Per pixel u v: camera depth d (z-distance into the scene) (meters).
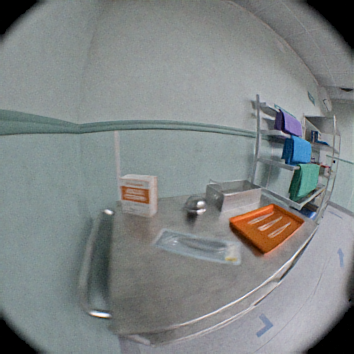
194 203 0.432
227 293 0.175
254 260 0.243
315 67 0.775
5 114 0.093
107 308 0.450
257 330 0.353
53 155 0.325
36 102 0.191
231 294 0.171
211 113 0.725
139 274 0.226
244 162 0.900
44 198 0.264
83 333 0.152
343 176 1.348
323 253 0.740
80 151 0.579
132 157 0.671
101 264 0.652
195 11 0.444
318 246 0.884
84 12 0.168
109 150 0.626
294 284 0.603
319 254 0.764
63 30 0.145
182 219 0.437
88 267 0.219
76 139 0.525
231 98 0.732
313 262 0.715
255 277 0.196
